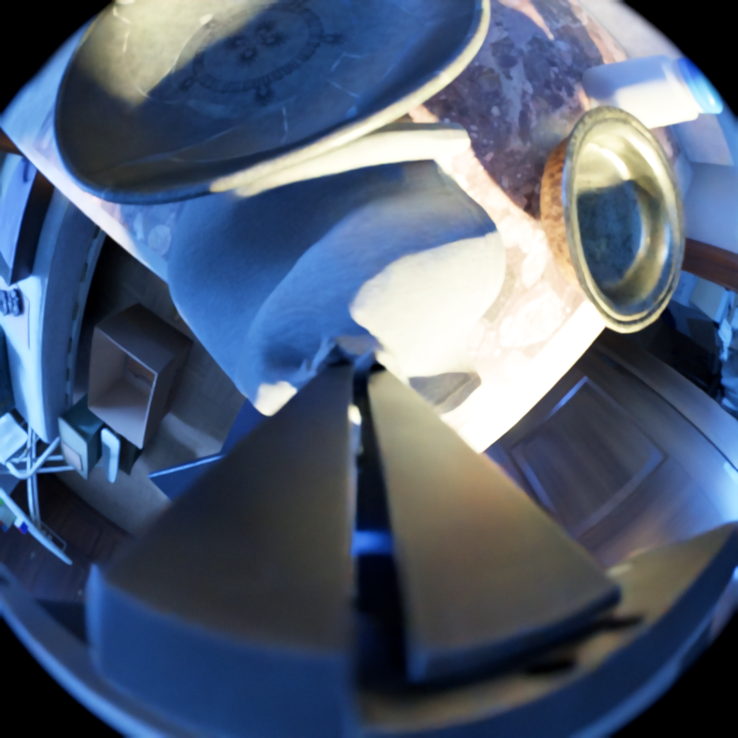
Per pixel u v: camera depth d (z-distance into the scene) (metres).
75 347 0.739
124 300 0.951
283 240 0.132
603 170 0.108
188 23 0.051
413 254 0.100
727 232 0.112
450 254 0.103
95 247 0.582
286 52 0.082
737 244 0.102
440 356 0.140
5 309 0.389
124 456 1.061
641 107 0.062
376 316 0.098
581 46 0.068
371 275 0.097
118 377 1.072
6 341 0.464
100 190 0.063
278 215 0.118
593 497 0.701
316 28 0.074
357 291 0.096
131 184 0.072
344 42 0.081
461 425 0.214
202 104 0.091
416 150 0.097
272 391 0.102
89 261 0.597
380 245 0.100
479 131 0.121
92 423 0.888
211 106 0.093
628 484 0.613
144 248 0.139
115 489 1.537
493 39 0.083
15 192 0.214
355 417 0.185
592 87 0.084
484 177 0.135
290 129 0.098
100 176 0.065
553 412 1.069
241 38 0.071
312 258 0.105
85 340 1.003
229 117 0.098
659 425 0.606
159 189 0.071
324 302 0.098
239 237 0.118
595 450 0.799
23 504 0.965
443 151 0.100
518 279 0.164
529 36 0.076
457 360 0.153
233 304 0.150
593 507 0.678
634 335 1.194
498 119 0.116
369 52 0.084
